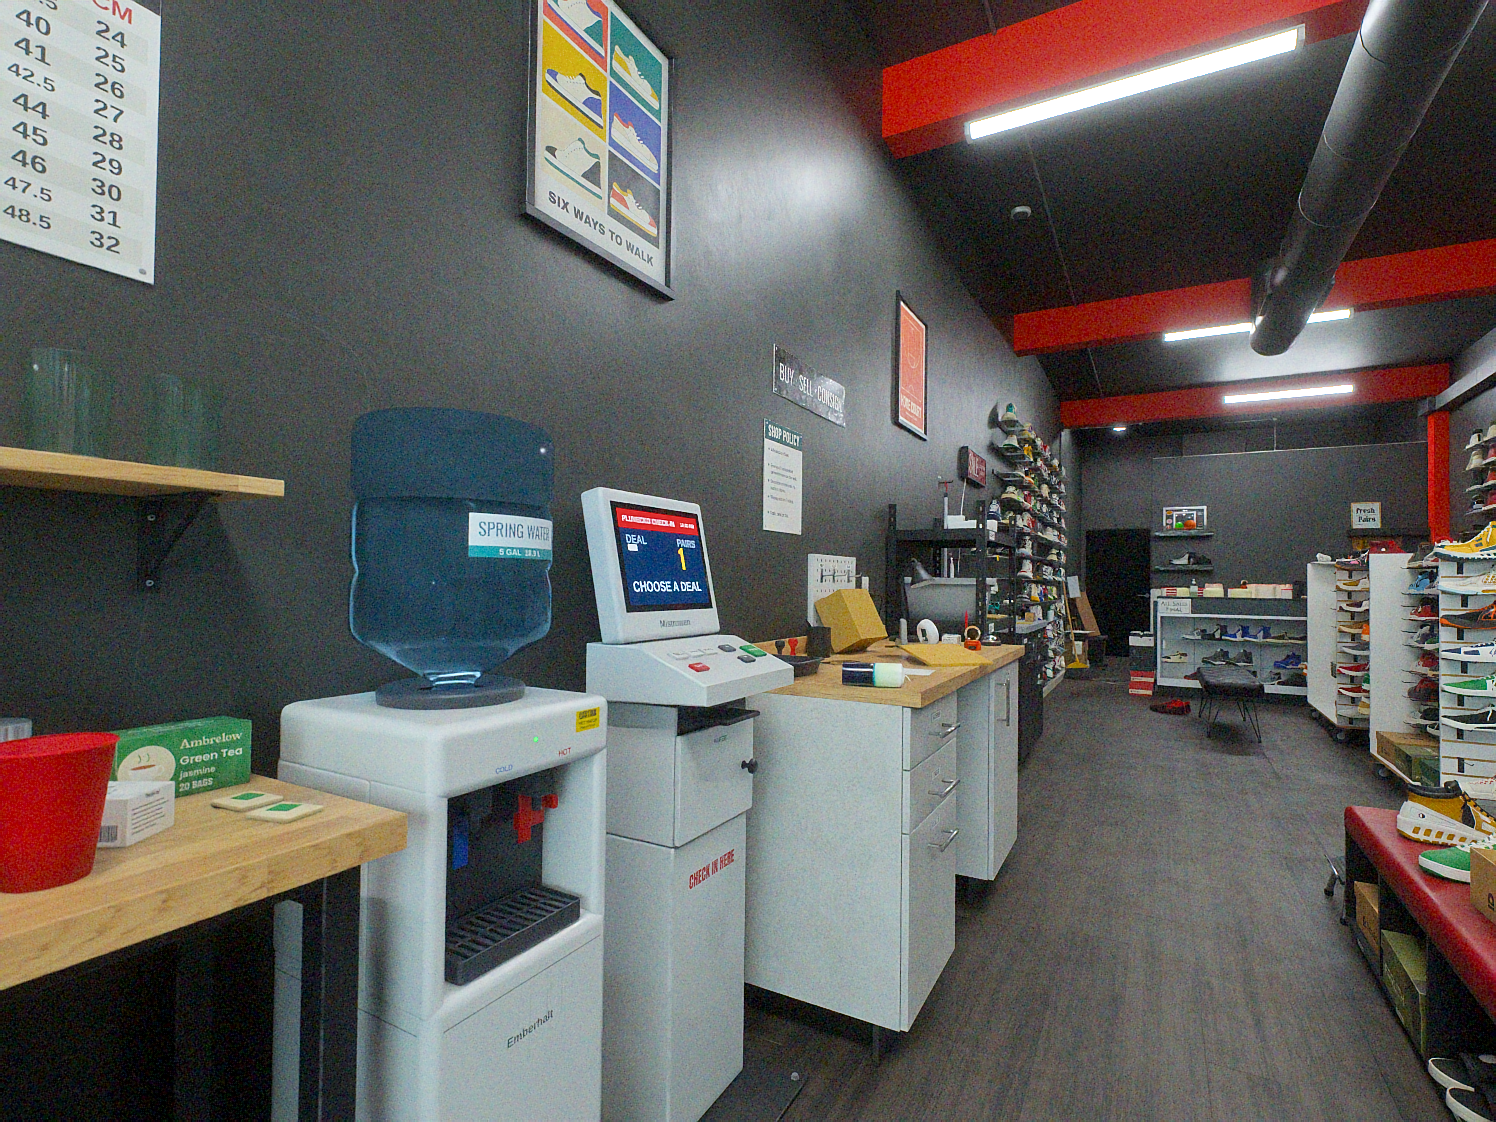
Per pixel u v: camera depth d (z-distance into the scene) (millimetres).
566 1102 1016
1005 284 5725
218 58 984
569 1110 1021
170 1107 882
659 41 1814
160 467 778
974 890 2619
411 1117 834
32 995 823
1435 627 4099
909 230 3706
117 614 890
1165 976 2141
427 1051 829
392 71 1207
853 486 3034
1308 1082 1690
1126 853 3120
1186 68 2810
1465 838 1994
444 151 1295
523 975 946
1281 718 6376
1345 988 2089
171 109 937
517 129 1442
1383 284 5148
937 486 4186
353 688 1151
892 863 1716
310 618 1092
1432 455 7654
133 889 582
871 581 3226
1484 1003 1369
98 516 873
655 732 1467
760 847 1888
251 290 1020
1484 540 3243
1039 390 7751
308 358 1089
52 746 631
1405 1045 1831
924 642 2956
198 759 839
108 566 882
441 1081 838
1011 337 6273
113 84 882
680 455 1936
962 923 2459
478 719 897
